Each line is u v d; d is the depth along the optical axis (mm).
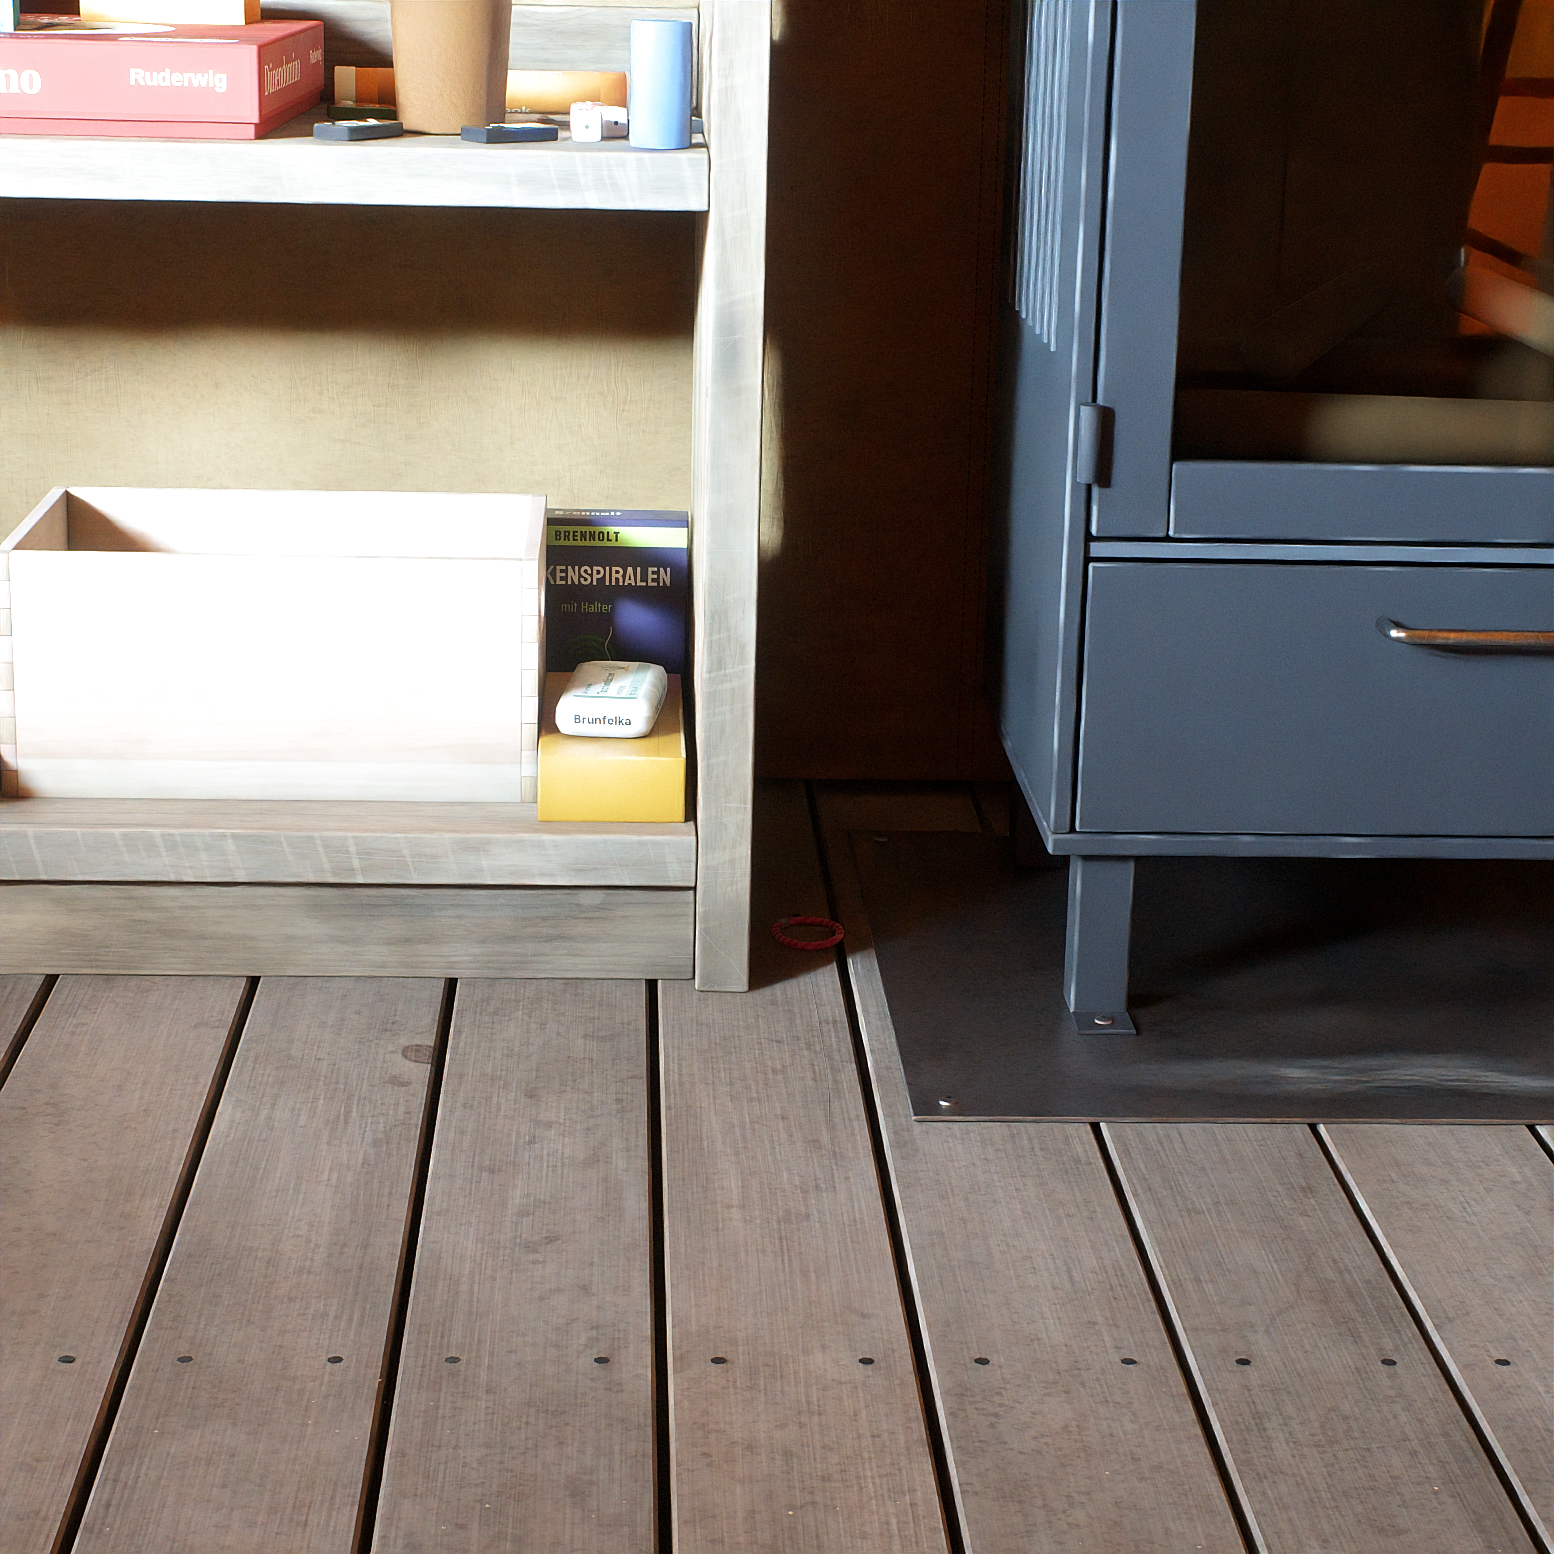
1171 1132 1618
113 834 1764
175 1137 1579
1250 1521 1239
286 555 1794
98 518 1970
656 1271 1492
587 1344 1369
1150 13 1604
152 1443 1274
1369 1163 1585
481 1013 1760
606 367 2096
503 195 1681
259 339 2077
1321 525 1678
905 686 2173
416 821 1793
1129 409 1657
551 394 2097
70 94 1681
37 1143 1568
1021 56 1872
